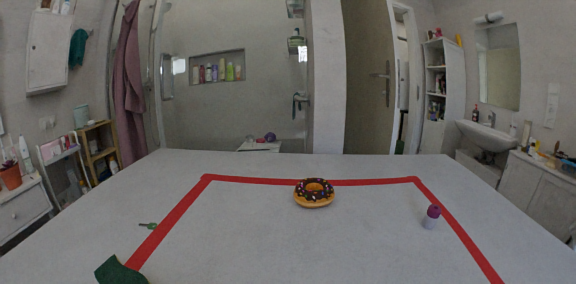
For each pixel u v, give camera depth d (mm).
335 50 642
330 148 765
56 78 384
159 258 218
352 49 1199
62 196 502
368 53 911
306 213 365
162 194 416
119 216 292
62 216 191
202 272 212
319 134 754
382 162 592
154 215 328
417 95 1421
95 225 230
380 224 299
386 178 477
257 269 229
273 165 610
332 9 585
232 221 342
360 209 358
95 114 903
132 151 794
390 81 696
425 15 1082
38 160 333
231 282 201
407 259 193
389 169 533
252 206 394
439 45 1018
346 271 209
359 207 366
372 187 440
